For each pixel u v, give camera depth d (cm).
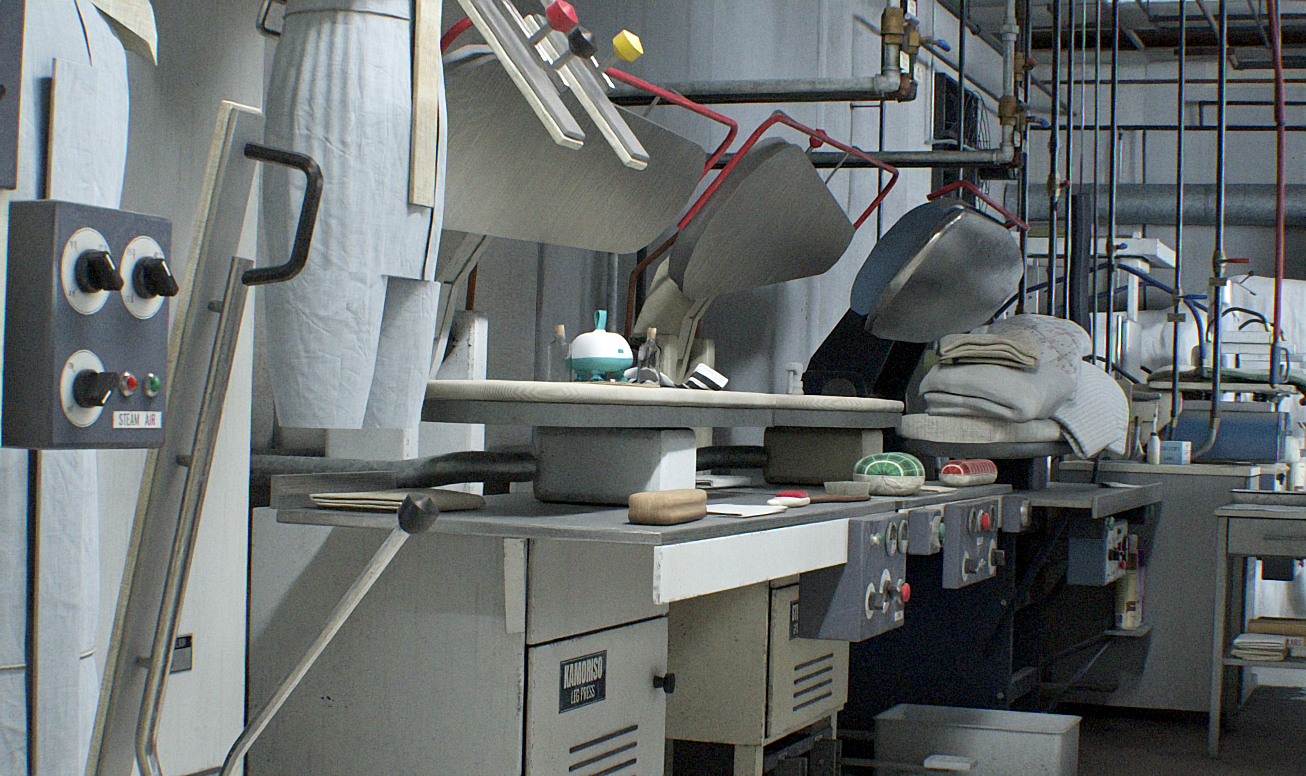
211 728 282.1
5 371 164.1
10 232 164.1
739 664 444.6
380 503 304.6
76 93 201.6
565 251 529.6
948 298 599.6
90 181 204.3
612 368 355.2
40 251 163.0
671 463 345.6
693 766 560.3
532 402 316.7
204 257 193.0
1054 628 668.2
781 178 447.5
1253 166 1035.5
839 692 493.1
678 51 602.1
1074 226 666.7
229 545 285.6
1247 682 664.4
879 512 391.8
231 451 285.5
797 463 464.6
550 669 332.4
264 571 341.8
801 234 484.2
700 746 593.9
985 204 1004.7
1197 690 651.5
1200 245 1044.7
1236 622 641.9
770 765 451.7
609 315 540.1
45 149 199.5
